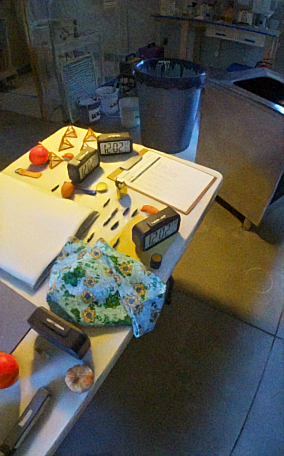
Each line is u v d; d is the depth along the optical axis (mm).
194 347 1298
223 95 1363
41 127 2723
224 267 1603
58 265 709
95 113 2625
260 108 1212
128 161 1011
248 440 995
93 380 517
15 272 693
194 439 1016
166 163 1015
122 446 1002
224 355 1265
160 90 1900
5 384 481
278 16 2617
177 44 3549
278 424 1027
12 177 963
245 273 1573
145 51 3054
